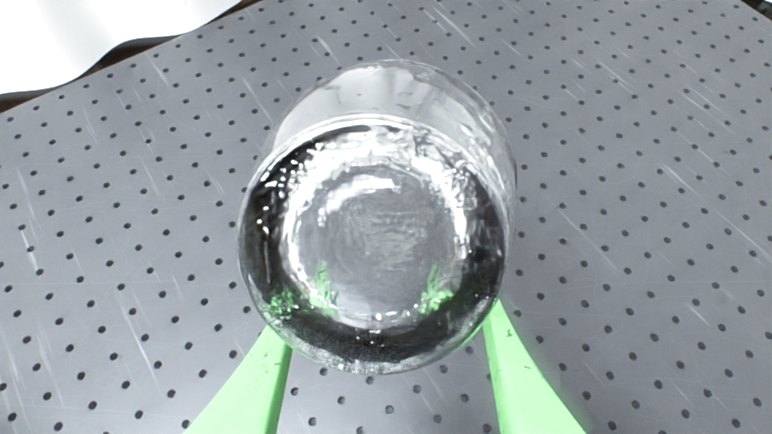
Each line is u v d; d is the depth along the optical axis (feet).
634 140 1.555
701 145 1.548
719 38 1.772
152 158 1.508
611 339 1.258
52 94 1.624
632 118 1.596
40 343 1.242
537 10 1.833
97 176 1.476
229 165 1.498
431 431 1.154
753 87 1.663
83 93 1.627
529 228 1.406
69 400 1.179
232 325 1.267
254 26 1.781
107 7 1.620
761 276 1.343
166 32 1.744
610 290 1.320
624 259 1.363
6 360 1.222
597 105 1.621
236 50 1.724
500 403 0.485
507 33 1.775
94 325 1.265
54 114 1.585
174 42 1.740
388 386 1.200
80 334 1.253
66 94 1.624
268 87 1.646
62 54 1.579
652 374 1.219
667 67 1.703
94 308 1.286
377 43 1.746
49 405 1.173
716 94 1.647
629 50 1.740
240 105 1.609
